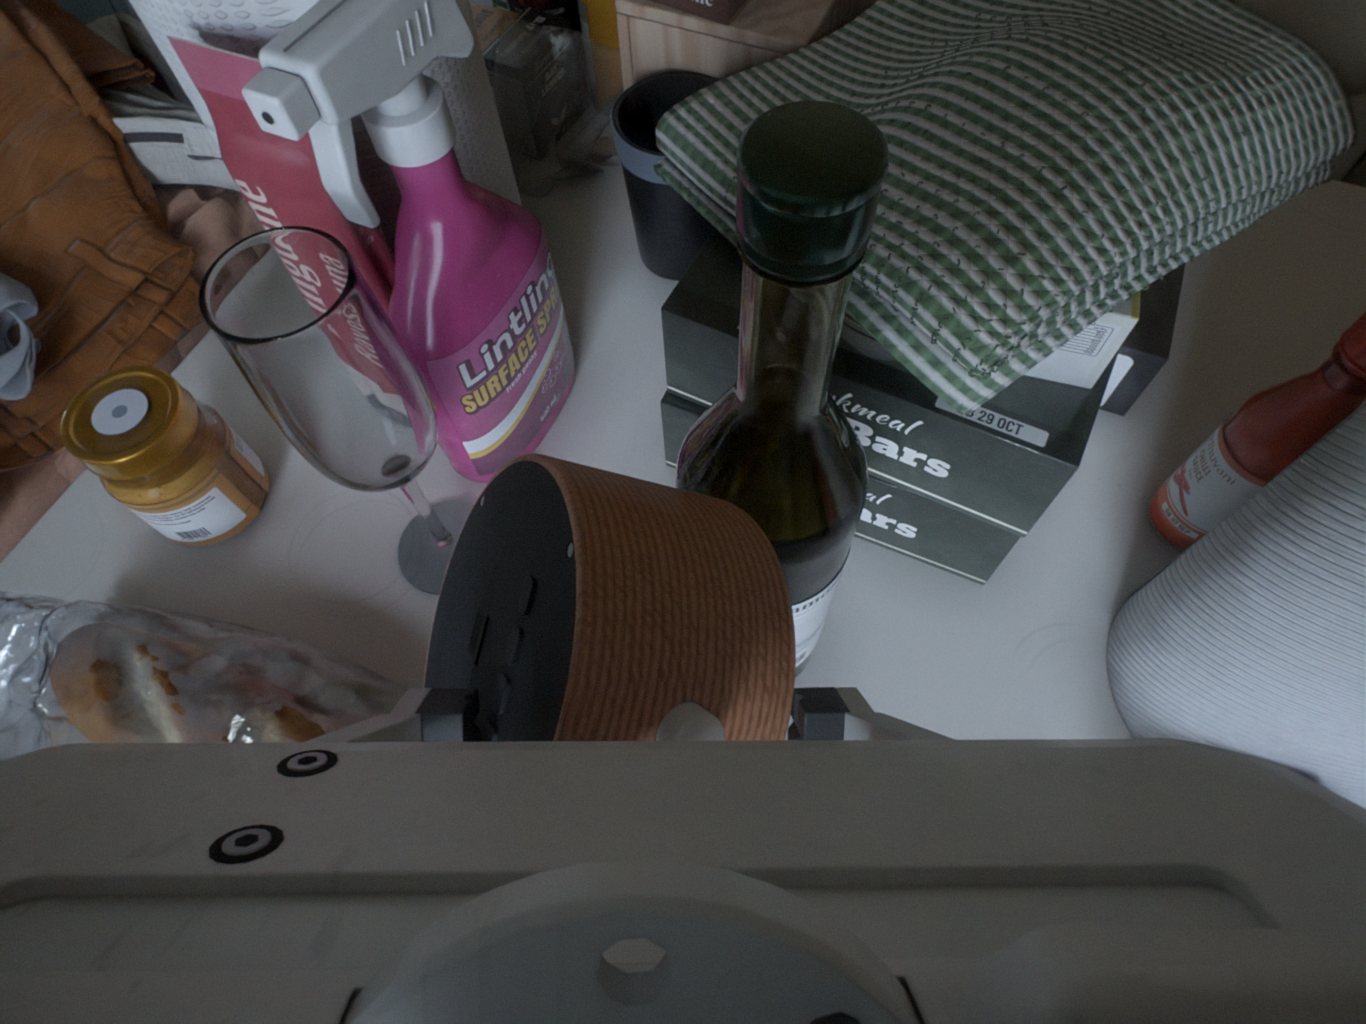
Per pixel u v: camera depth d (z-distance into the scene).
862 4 0.537
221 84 0.334
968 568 0.441
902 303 0.297
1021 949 0.073
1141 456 0.484
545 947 0.071
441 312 0.377
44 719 0.434
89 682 0.396
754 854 0.103
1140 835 0.108
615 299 0.556
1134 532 0.462
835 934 0.076
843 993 0.073
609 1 0.559
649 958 0.088
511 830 0.107
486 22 0.603
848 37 0.414
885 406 0.360
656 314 0.548
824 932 0.075
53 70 0.542
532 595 0.175
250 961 0.086
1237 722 0.337
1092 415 0.344
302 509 0.488
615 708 0.158
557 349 0.473
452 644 0.212
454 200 0.355
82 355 0.514
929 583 0.452
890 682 0.427
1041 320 0.284
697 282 0.386
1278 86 0.331
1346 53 0.803
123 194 0.539
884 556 0.460
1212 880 0.102
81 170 0.534
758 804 0.114
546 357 0.461
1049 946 0.072
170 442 0.412
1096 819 0.112
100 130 0.541
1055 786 0.121
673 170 0.409
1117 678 0.414
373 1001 0.072
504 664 0.181
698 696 0.168
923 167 0.311
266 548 0.477
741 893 0.075
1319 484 0.281
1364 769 0.301
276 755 0.126
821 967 0.072
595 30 0.580
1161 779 0.123
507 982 0.071
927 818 0.112
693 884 0.074
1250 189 0.323
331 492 0.493
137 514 0.445
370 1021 0.072
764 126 0.176
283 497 0.493
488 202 0.375
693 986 0.072
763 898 0.075
